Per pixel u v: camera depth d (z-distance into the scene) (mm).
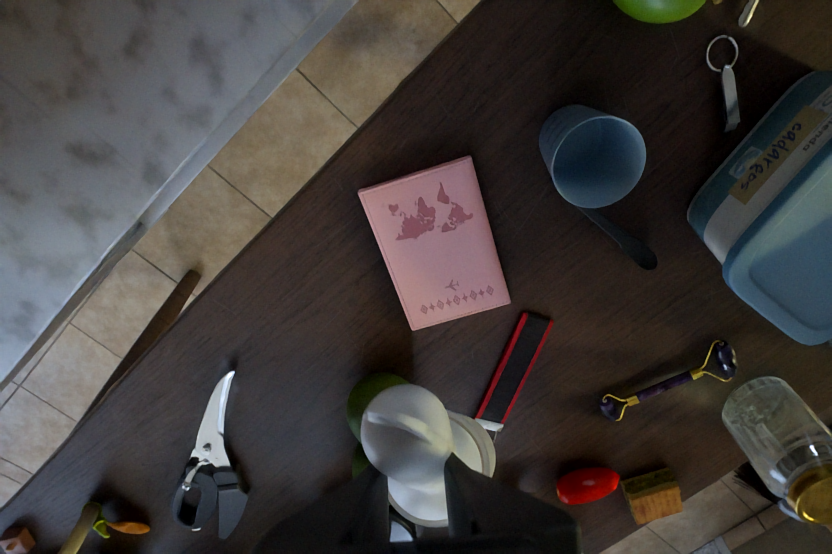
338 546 111
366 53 1151
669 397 586
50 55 380
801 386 588
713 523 1887
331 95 1187
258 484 621
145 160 418
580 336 545
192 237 1324
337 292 512
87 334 1439
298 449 599
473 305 510
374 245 492
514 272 510
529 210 482
